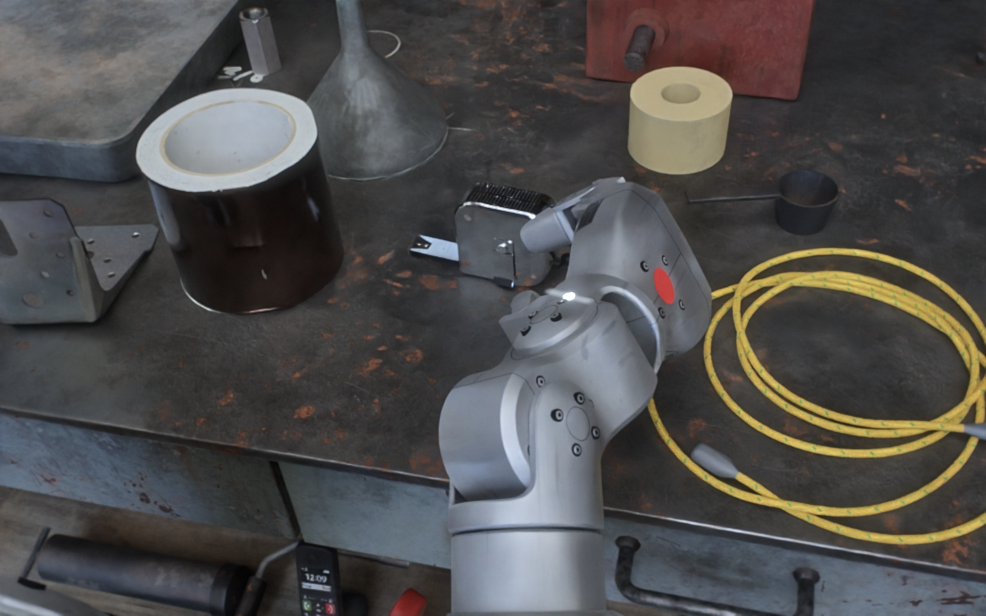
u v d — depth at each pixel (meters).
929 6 0.870
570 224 0.557
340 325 0.623
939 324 0.586
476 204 0.605
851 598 0.618
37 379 0.604
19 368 0.611
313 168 0.598
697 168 0.715
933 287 0.618
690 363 0.583
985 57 0.796
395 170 0.732
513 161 0.740
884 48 0.824
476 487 0.378
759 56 0.757
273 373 0.596
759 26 0.740
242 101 0.632
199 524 1.338
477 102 0.802
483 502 0.358
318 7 0.934
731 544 0.608
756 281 0.624
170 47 0.891
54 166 0.740
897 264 0.631
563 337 0.400
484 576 0.352
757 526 0.501
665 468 0.529
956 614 0.603
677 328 0.463
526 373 0.371
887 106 0.763
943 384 0.561
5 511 1.371
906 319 0.599
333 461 0.546
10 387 0.600
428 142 0.740
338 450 0.551
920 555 0.484
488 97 0.806
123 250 0.686
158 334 0.626
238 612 1.194
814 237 0.658
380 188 0.725
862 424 0.540
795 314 0.607
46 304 0.615
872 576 0.596
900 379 0.565
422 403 0.572
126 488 0.744
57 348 0.622
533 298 0.529
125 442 0.698
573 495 0.359
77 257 0.589
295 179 0.586
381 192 0.721
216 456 0.682
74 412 0.582
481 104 0.799
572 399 0.373
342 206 0.712
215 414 0.575
